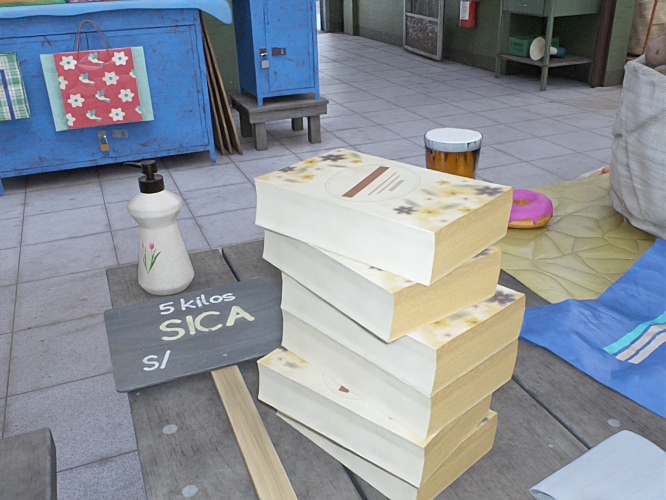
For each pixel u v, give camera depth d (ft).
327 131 15.189
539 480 1.787
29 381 6.660
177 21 11.754
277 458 1.847
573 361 2.248
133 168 13.050
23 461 1.912
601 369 2.221
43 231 10.235
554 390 2.139
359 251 1.553
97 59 11.191
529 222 3.256
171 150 12.648
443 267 1.463
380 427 1.626
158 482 1.821
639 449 1.841
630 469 1.773
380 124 15.631
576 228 3.305
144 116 11.951
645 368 2.166
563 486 1.701
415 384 1.535
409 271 1.466
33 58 11.143
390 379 1.609
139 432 2.012
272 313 2.550
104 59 11.232
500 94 18.247
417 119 15.965
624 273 2.844
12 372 6.812
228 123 13.683
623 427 1.969
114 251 9.477
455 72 21.466
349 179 1.703
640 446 1.852
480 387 1.665
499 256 1.607
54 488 1.887
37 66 11.215
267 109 13.451
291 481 1.810
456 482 1.789
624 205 3.186
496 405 2.079
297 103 13.666
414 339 1.493
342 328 1.702
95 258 9.280
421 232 1.408
